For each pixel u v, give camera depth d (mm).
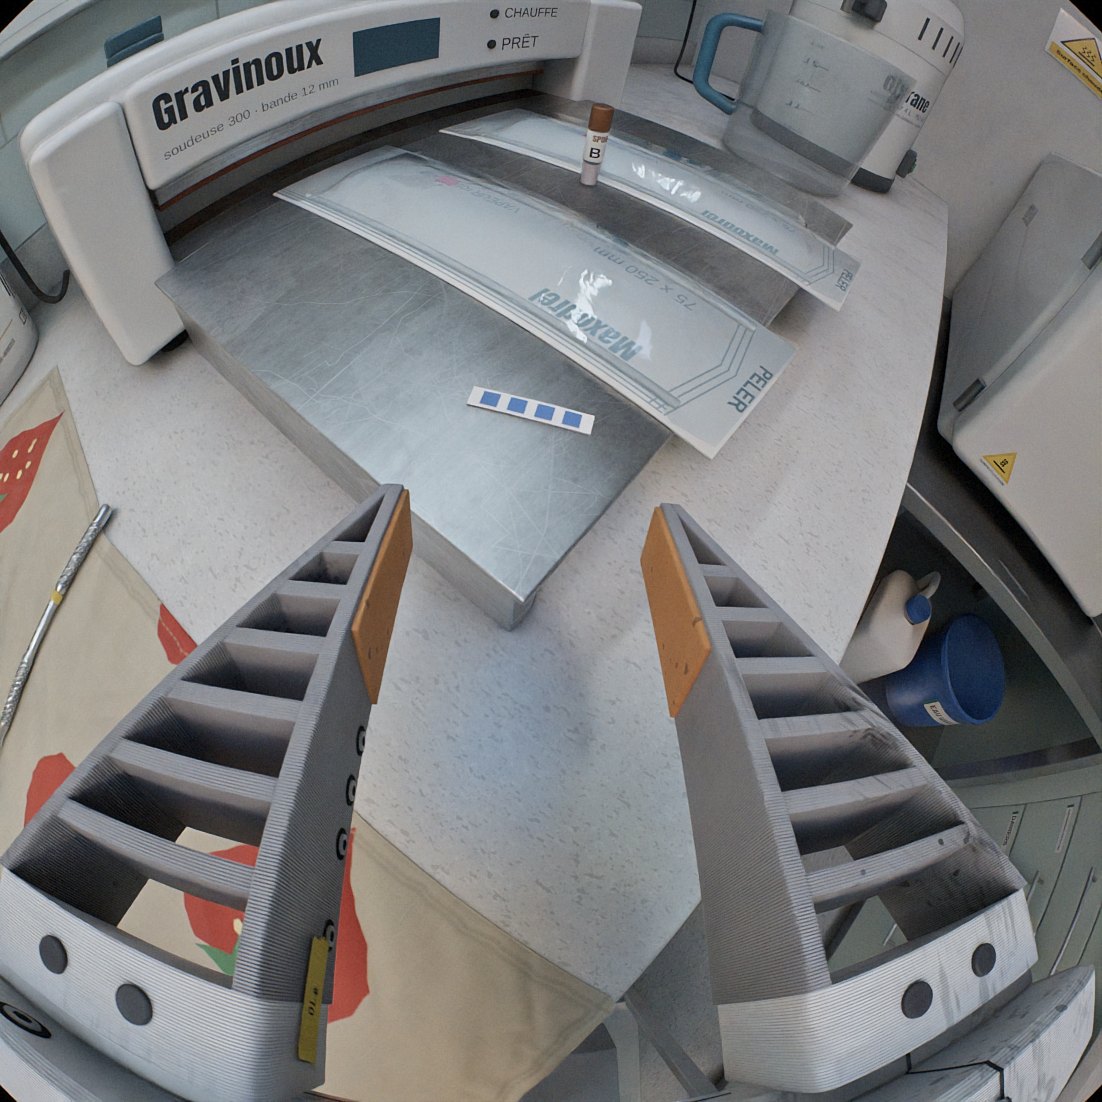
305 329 146
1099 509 293
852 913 875
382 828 138
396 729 151
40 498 160
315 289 155
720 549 84
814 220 232
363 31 129
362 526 83
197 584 159
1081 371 241
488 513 126
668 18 502
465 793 146
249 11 99
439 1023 111
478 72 223
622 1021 602
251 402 190
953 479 482
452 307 155
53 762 118
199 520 169
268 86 123
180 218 173
